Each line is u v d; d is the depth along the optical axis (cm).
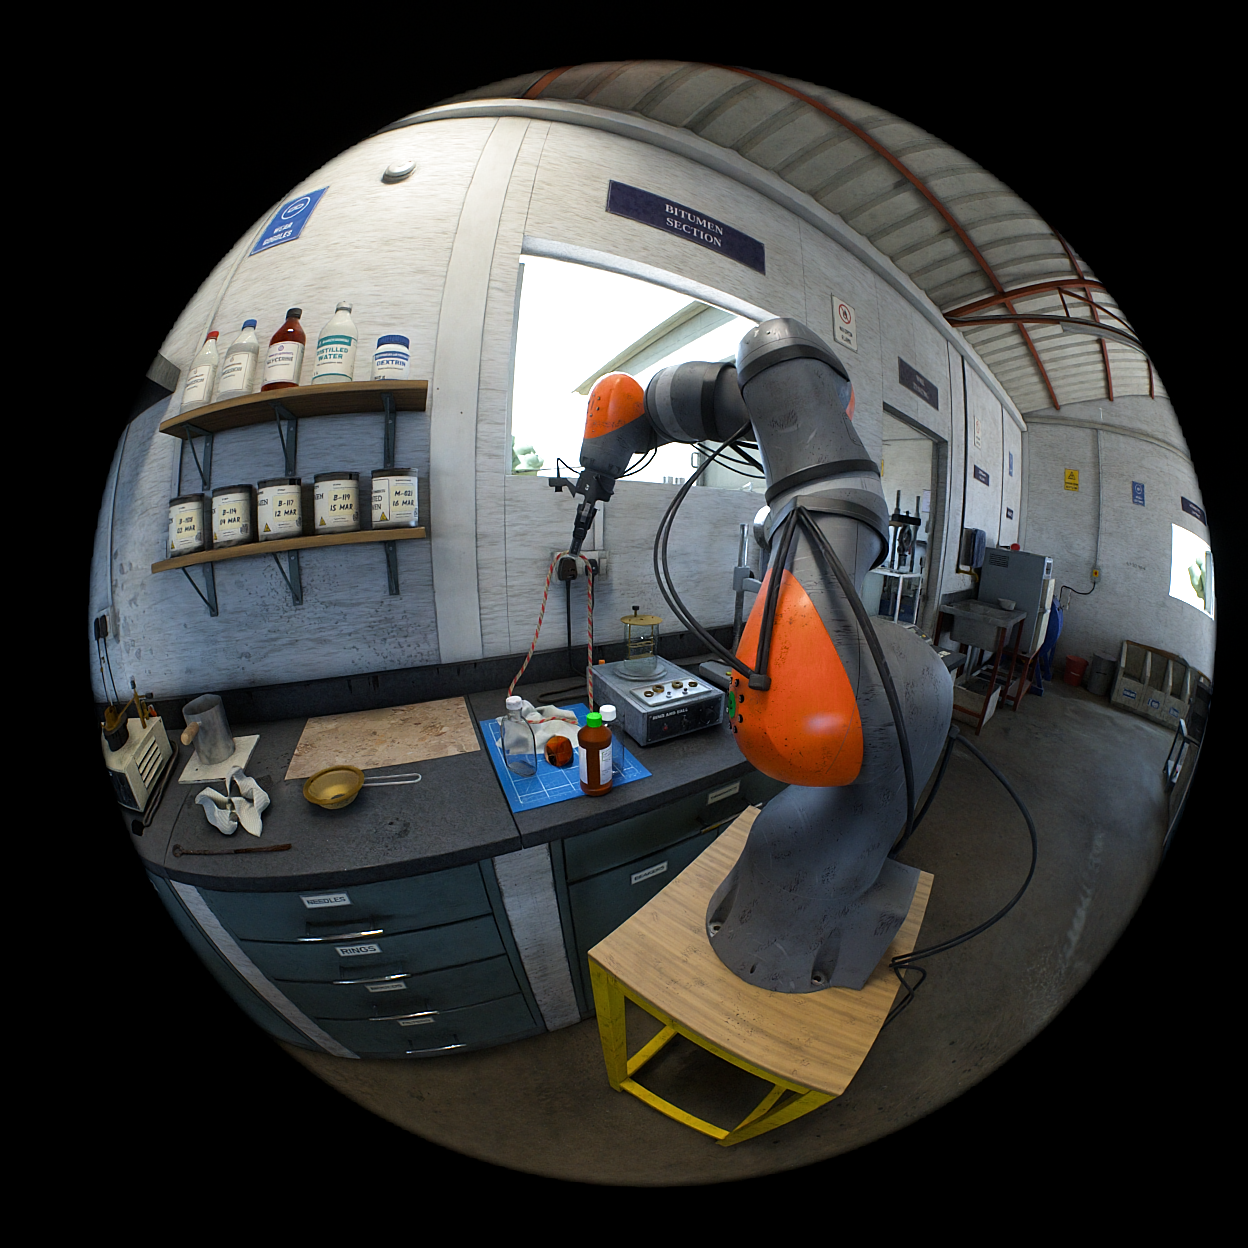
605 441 74.4
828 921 37.0
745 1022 34.0
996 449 298.1
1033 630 259.9
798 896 37.6
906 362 187.9
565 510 114.7
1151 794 118.3
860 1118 40.6
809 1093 23.9
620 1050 53.4
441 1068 59.6
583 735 68.0
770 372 41.0
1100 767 173.3
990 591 292.3
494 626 111.9
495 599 110.3
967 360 235.1
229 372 48.2
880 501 39.0
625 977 40.8
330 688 88.3
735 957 41.5
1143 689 220.8
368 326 73.7
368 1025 51.1
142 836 23.1
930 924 110.0
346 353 64.3
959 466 248.5
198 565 64.0
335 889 46.4
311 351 67.7
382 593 94.0
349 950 48.2
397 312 76.4
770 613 35.3
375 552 90.8
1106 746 194.7
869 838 36.3
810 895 37.0
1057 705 277.2
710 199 107.4
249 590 74.2
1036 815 152.5
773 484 43.4
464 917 60.3
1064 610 343.9
